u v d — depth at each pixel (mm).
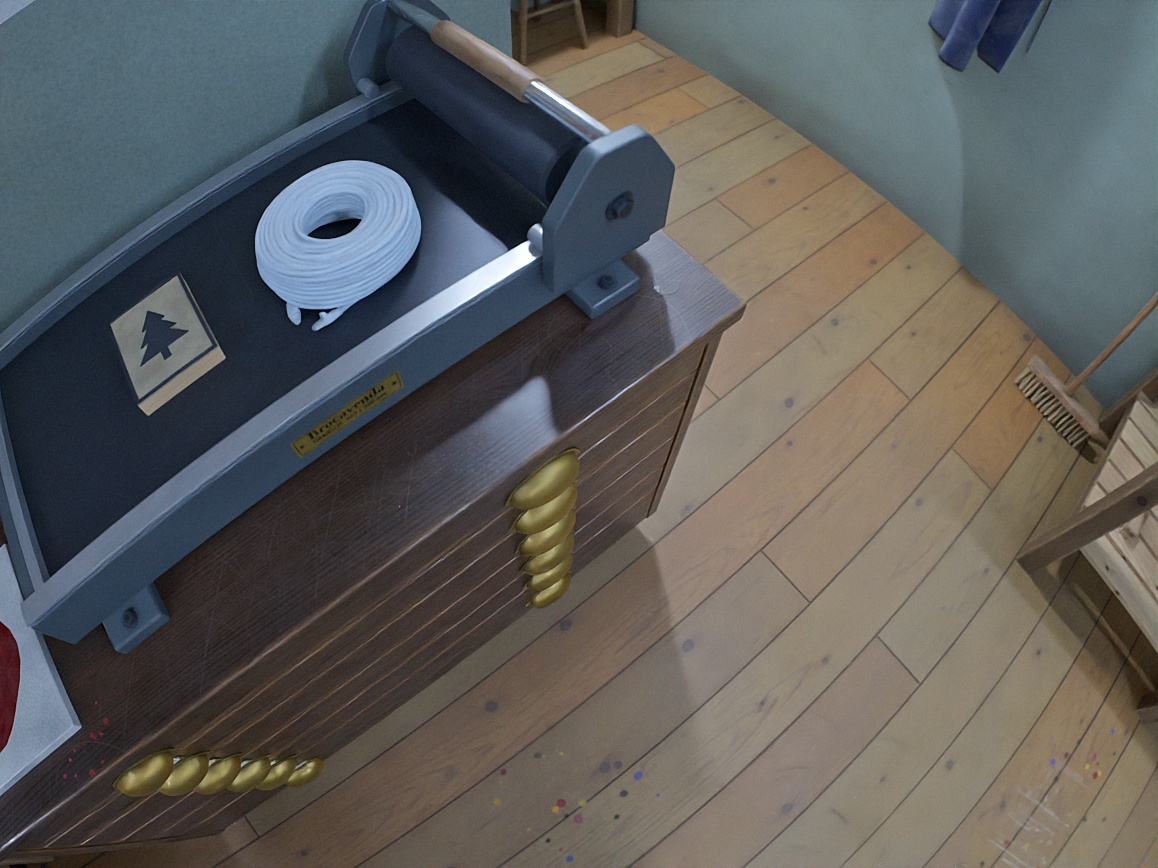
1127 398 1446
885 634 1336
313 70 784
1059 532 1246
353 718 1002
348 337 613
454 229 674
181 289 612
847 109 1814
